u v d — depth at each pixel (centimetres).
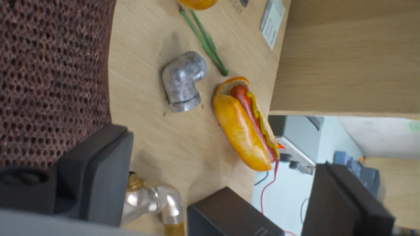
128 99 41.6
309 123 89.0
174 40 47.5
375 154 172.8
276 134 78.7
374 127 145.4
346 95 67.5
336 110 67.4
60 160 8.3
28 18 22.6
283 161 88.2
